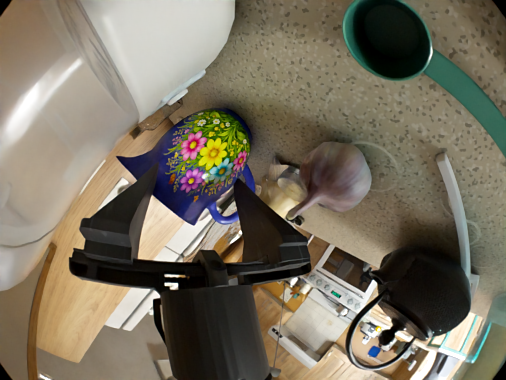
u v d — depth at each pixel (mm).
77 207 295
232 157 170
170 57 65
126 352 743
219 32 75
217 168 161
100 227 60
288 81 107
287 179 190
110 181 345
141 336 1049
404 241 136
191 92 212
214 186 168
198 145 151
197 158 151
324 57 74
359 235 203
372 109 79
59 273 261
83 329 307
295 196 210
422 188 85
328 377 1100
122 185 365
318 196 112
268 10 66
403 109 64
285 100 124
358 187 98
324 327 1794
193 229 568
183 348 55
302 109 120
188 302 68
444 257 75
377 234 169
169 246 525
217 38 79
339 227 229
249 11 72
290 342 1541
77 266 61
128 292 454
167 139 153
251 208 144
